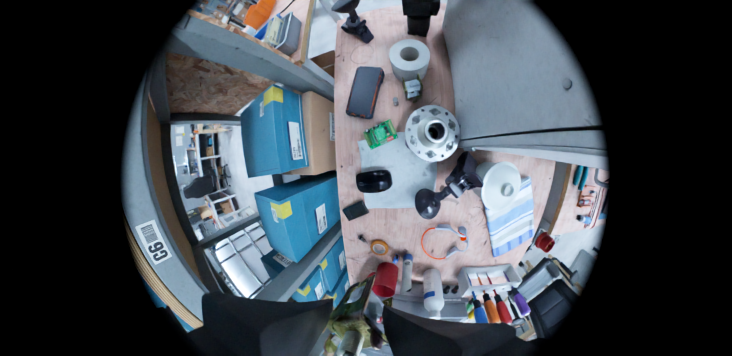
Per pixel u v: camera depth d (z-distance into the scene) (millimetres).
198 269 161
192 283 52
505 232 239
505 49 51
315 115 320
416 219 336
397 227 360
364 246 417
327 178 454
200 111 224
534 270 403
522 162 199
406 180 321
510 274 228
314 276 335
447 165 279
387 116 299
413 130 245
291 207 274
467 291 244
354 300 83
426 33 195
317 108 324
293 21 172
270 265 323
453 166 275
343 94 318
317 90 312
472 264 304
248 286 695
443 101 246
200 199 2276
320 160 364
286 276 253
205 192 1828
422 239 332
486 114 123
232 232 398
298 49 223
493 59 75
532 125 53
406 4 115
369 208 374
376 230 386
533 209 200
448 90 234
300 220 304
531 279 391
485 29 62
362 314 58
